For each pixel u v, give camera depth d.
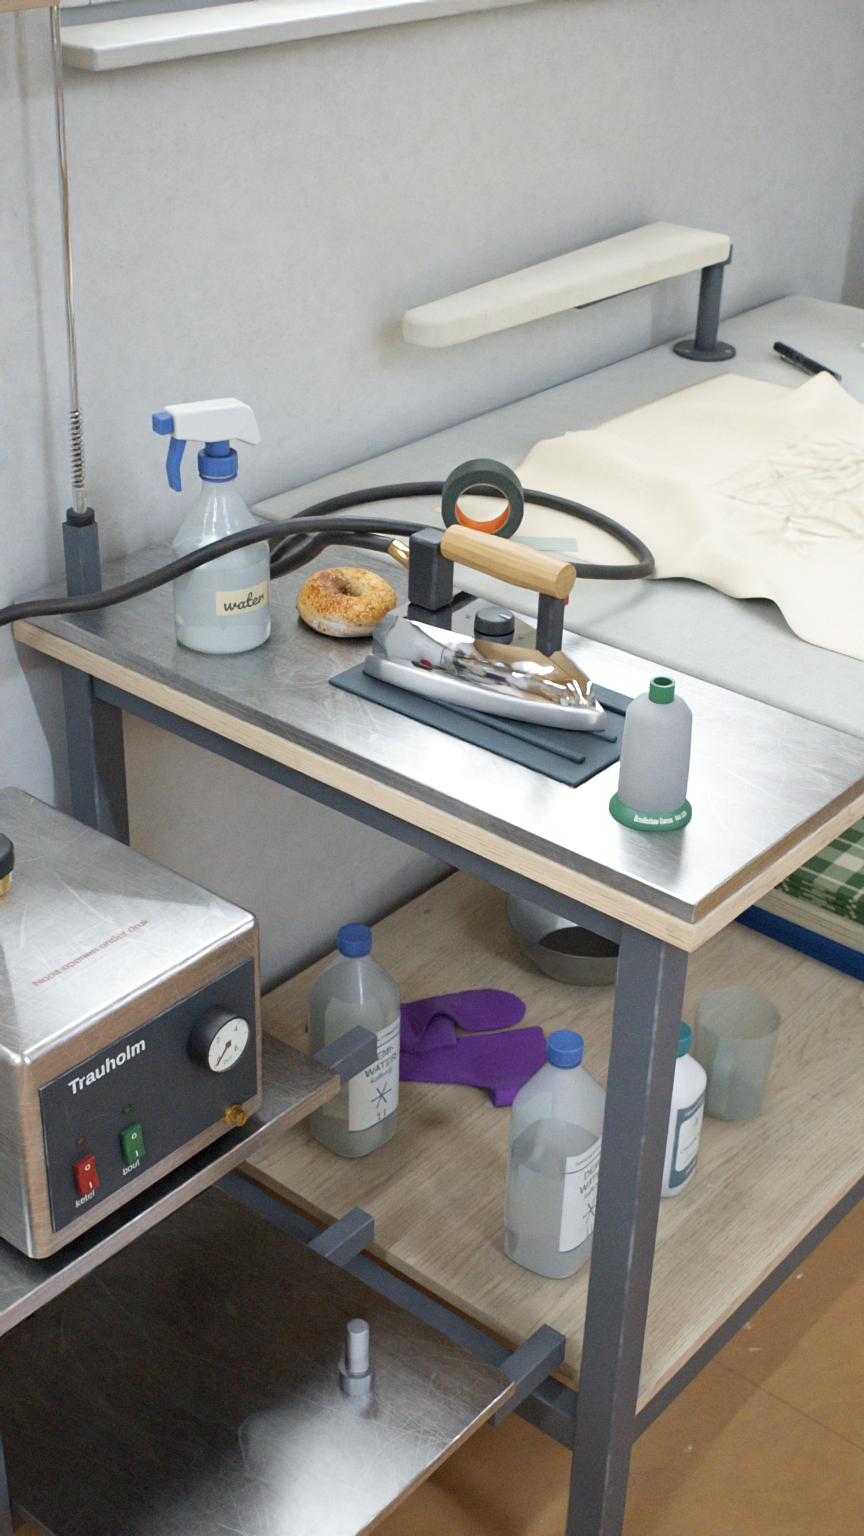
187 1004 1.397
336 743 1.516
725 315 2.564
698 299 2.496
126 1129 1.390
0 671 1.761
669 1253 1.860
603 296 2.123
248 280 1.839
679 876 1.359
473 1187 1.935
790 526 1.877
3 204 1.585
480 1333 1.788
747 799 1.455
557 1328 1.772
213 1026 1.404
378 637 1.582
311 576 1.795
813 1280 2.244
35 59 1.561
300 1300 1.660
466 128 2.014
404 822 1.547
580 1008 2.201
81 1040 1.320
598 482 1.987
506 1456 2.011
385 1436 1.534
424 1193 1.925
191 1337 1.620
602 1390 1.648
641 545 1.829
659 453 2.088
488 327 1.992
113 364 1.740
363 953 1.874
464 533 1.535
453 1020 2.175
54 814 1.556
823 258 2.723
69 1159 1.351
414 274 2.029
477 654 1.537
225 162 1.763
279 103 1.791
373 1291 1.672
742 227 2.520
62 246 1.579
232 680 1.606
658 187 2.333
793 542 1.864
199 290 1.793
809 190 2.625
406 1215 1.897
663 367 2.359
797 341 2.467
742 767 1.498
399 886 2.418
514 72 2.044
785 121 2.513
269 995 2.207
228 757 1.668
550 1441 2.030
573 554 1.844
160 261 1.742
